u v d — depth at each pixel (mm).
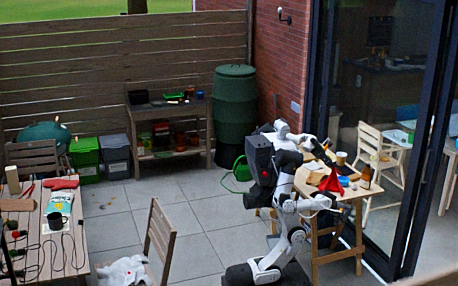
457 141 4038
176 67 5246
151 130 5443
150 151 5222
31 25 4554
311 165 3641
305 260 3760
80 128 5144
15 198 3272
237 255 3835
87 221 4320
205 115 5602
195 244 3985
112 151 4939
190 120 5576
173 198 4738
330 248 3893
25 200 3111
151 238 3026
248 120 5126
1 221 2149
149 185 5003
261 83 5315
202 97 5098
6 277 2276
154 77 5222
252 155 2774
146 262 3038
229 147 5278
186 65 5276
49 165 3989
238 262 3746
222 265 3719
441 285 911
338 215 2766
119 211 4495
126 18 4848
